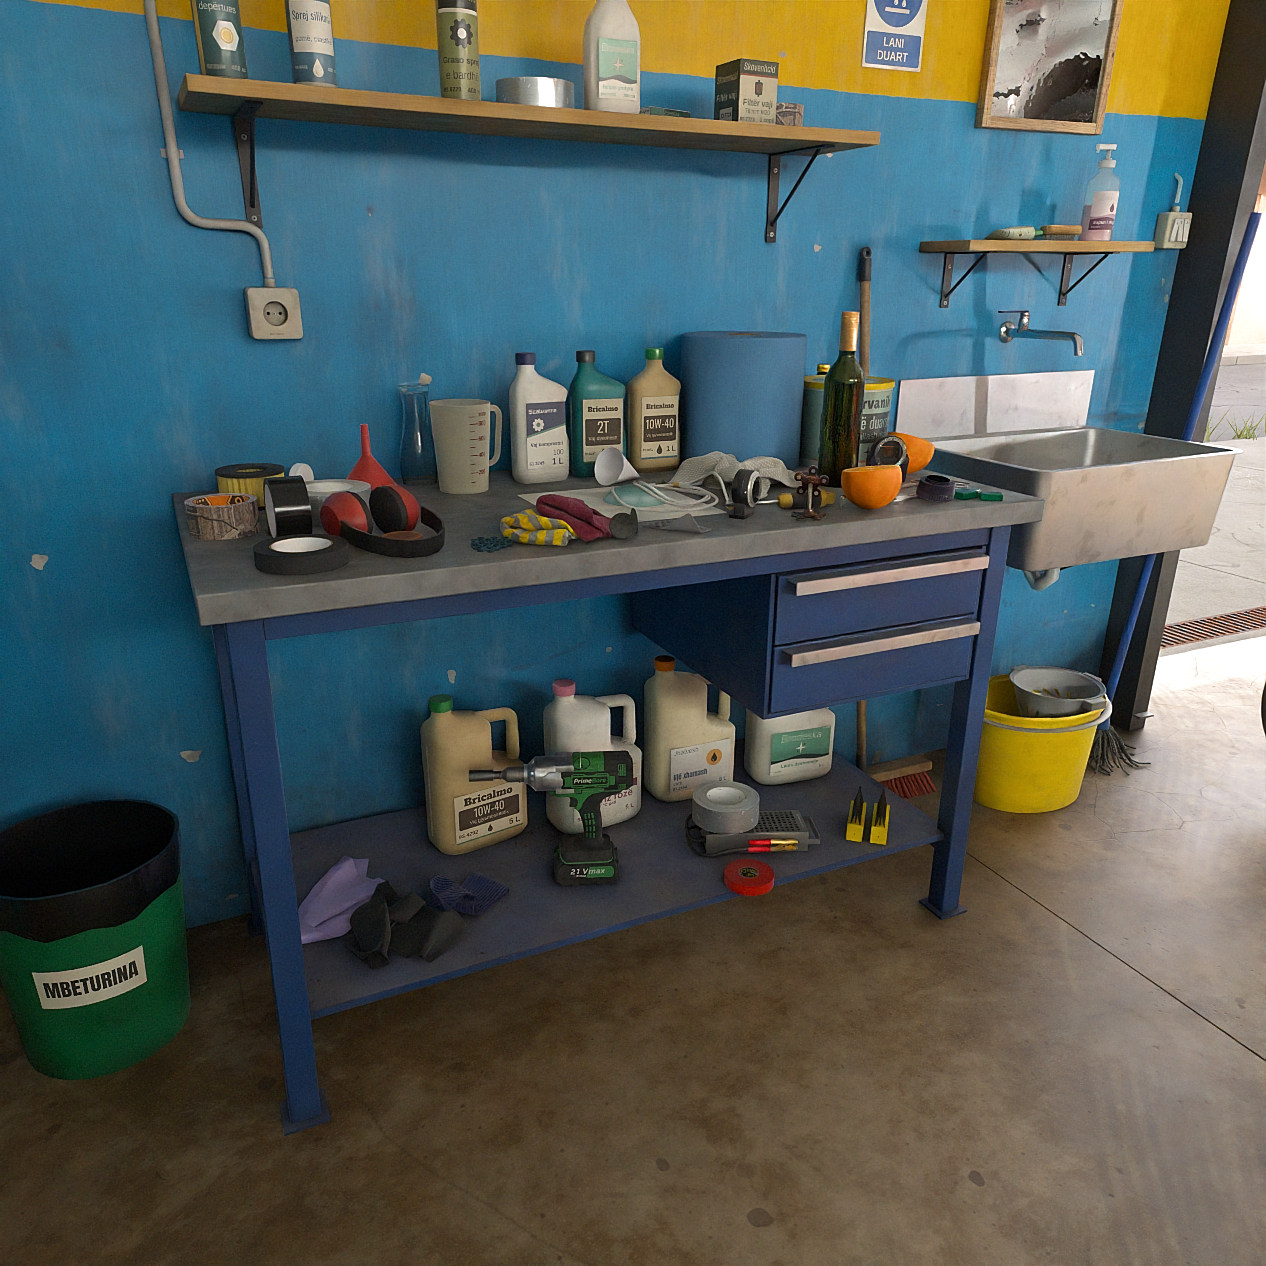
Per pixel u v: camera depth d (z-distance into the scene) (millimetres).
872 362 2325
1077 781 2528
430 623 2060
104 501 1737
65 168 1574
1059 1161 1533
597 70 1681
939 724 2802
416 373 1891
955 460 2262
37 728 1806
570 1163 1515
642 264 2014
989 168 2296
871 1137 1567
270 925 1451
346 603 1309
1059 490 2086
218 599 1240
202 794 1970
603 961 1950
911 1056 1727
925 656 1846
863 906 2128
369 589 1317
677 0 1886
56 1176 1499
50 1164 1518
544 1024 1788
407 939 1694
